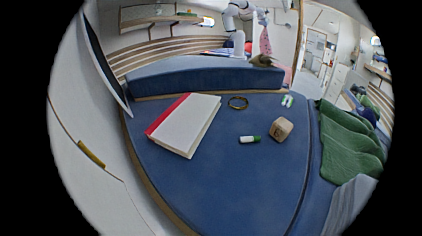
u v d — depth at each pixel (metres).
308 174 0.148
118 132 0.292
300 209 0.092
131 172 0.190
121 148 0.232
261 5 0.762
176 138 0.207
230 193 0.142
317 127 0.250
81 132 0.061
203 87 0.394
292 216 0.086
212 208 0.119
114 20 0.324
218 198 0.134
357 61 0.420
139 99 0.387
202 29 1.148
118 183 0.071
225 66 0.365
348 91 0.642
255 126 0.273
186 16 0.712
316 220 0.054
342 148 0.152
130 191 0.115
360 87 0.485
